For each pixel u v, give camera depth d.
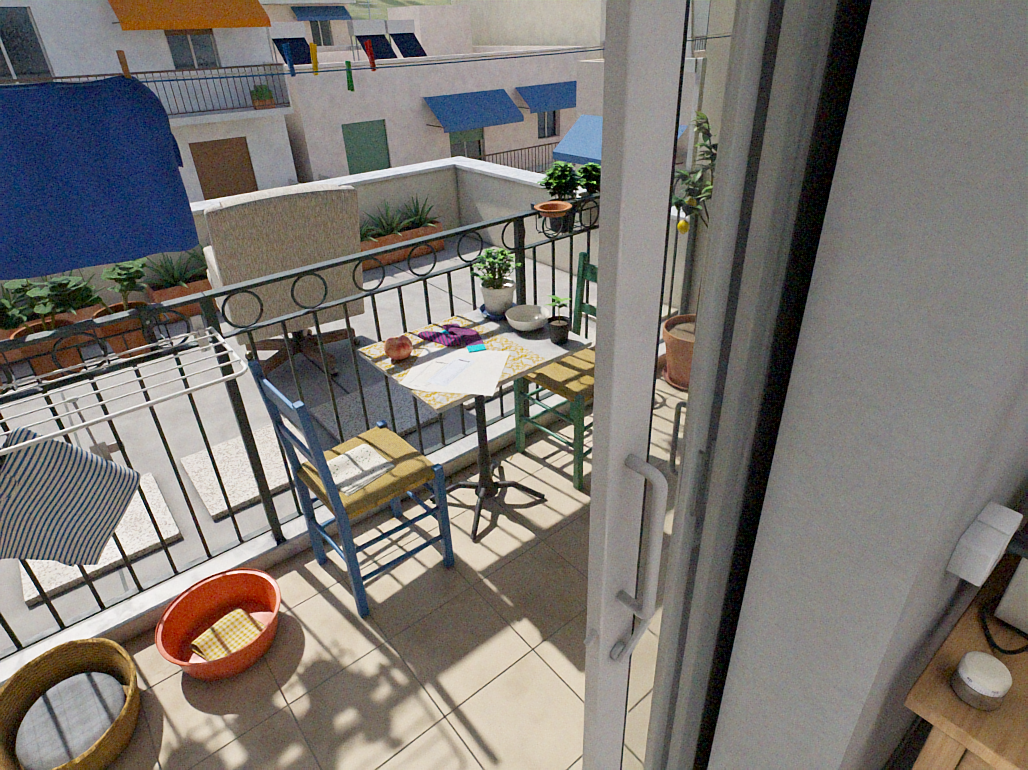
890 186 0.625
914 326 0.652
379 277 4.877
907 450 0.702
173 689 1.854
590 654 0.772
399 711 1.770
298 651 1.952
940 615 1.096
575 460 2.512
